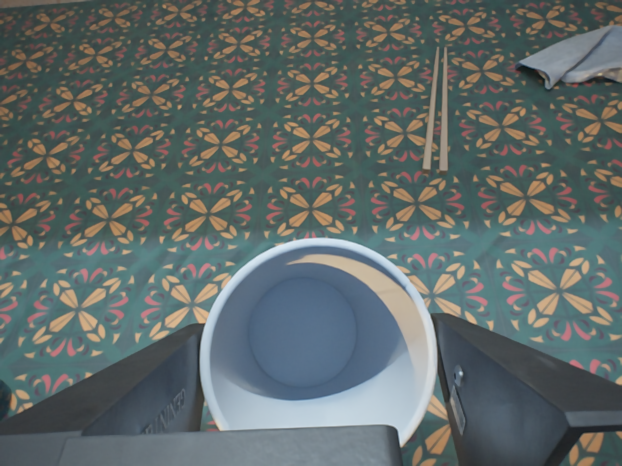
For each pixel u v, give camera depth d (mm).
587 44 581
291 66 643
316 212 484
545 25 648
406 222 466
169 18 750
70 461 74
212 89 627
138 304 437
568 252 430
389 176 505
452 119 550
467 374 134
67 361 408
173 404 131
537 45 622
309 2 742
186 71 658
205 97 618
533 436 93
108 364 403
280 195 503
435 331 169
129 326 424
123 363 125
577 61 573
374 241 456
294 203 494
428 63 620
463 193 482
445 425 350
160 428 120
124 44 715
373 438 74
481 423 124
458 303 409
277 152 543
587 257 425
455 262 434
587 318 391
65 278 462
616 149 500
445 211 470
